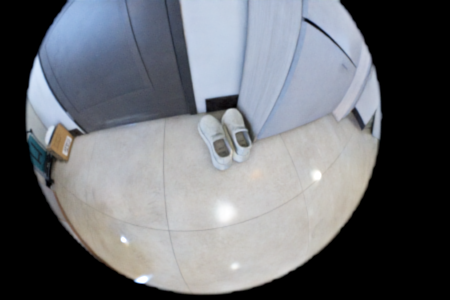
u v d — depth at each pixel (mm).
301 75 185
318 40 107
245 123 528
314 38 106
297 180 323
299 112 317
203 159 454
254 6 200
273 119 313
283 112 293
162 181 396
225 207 317
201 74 444
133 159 462
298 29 115
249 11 236
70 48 149
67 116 392
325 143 388
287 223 206
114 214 258
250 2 204
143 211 301
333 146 354
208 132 443
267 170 388
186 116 617
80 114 427
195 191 368
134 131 574
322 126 466
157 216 294
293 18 110
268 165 401
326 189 222
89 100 391
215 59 399
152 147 504
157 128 578
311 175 312
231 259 146
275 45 206
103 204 276
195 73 436
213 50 369
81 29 129
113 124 573
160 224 270
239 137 466
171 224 275
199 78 457
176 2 207
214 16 267
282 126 372
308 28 94
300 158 385
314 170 321
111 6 138
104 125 562
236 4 231
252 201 316
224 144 449
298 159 385
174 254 172
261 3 167
